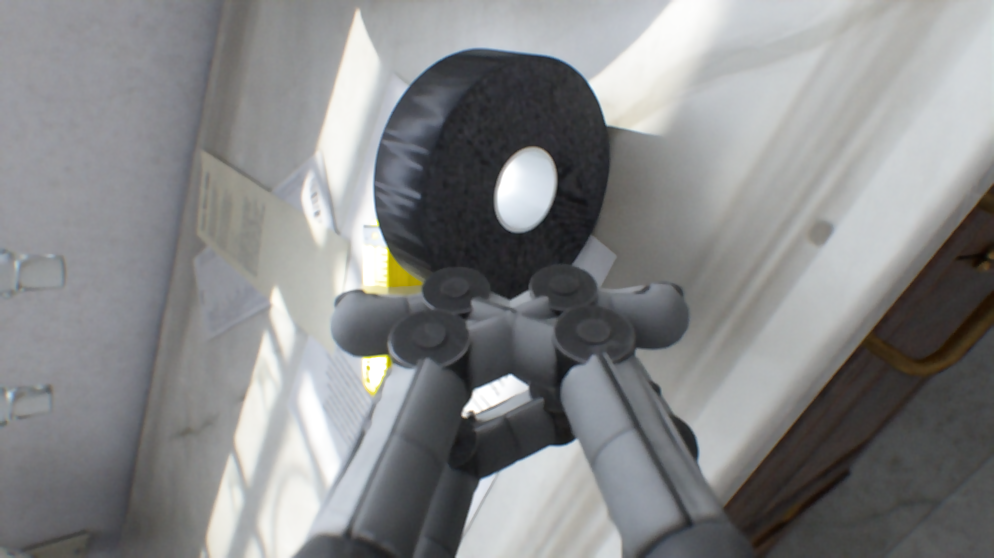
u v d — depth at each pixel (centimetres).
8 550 51.9
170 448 61.1
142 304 60.7
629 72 22.7
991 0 15.3
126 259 57.0
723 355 20.7
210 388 53.0
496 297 14.8
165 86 50.2
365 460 11.5
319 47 37.8
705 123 20.7
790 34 18.7
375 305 14.4
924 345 54.8
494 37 27.4
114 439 68.5
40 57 44.2
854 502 102.1
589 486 24.9
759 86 19.4
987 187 17.3
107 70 47.1
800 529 108.4
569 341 13.4
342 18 35.9
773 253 19.4
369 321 14.3
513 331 13.9
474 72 18.2
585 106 21.3
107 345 61.0
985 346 89.1
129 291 59.0
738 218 20.1
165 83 50.1
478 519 29.6
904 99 16.7
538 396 17.0
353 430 37.0
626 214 23.0
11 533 67.7
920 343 53.0
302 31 39.2
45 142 47.5
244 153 46.0
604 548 24.5
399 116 18.9
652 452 11.2
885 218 17.2
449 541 14.3
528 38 26.0
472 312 14.3
